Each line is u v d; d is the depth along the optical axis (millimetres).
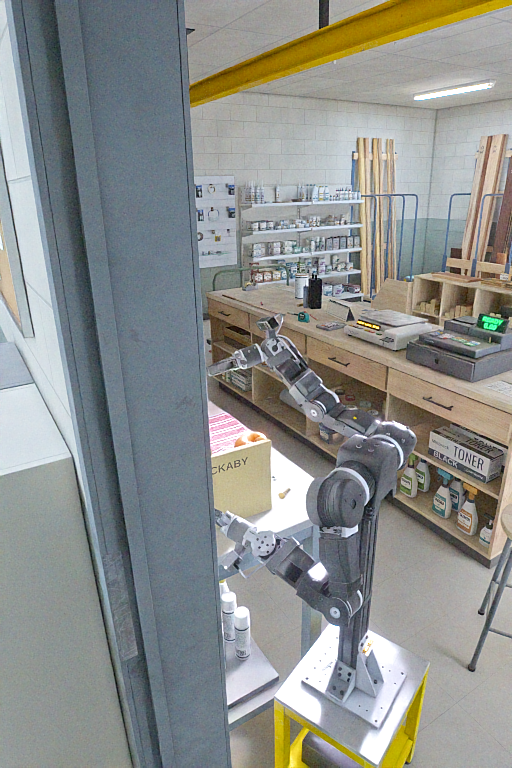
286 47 2844
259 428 3972
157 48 660
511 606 2237
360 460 1118
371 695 1359
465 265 5360
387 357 2704
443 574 2440
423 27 2079
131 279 740
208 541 978
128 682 983
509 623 2149
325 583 1063
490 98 7238
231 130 6579
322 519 1036
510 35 4103
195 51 4503
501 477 2425
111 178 682
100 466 807
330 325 3247
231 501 1409
